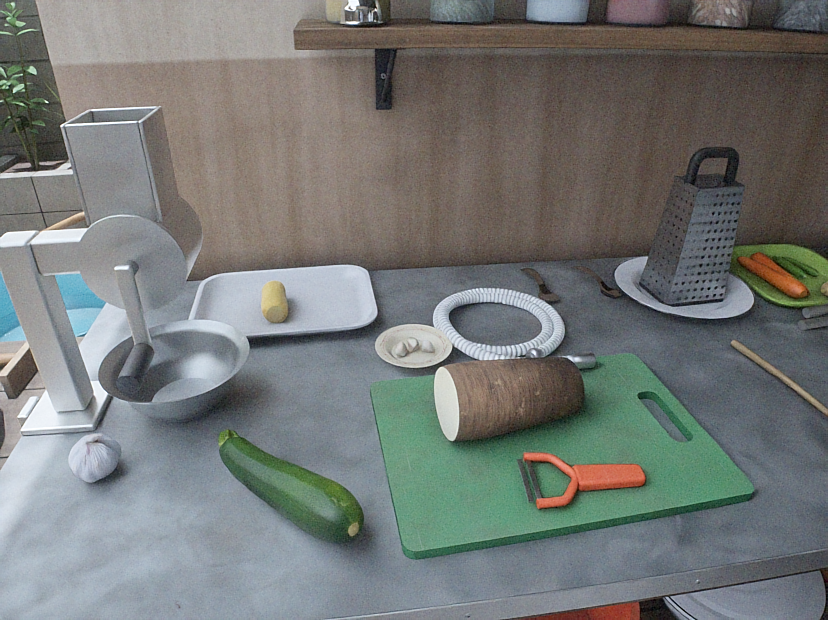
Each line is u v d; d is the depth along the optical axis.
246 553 0.507
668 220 0.895
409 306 0.895
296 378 0.733
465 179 0.963
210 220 0.940
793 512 0.544
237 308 0.882
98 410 0.661
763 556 0.502
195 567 0.494
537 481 0.568
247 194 0.927
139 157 0.509
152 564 0.495
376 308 0.845
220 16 0.793
